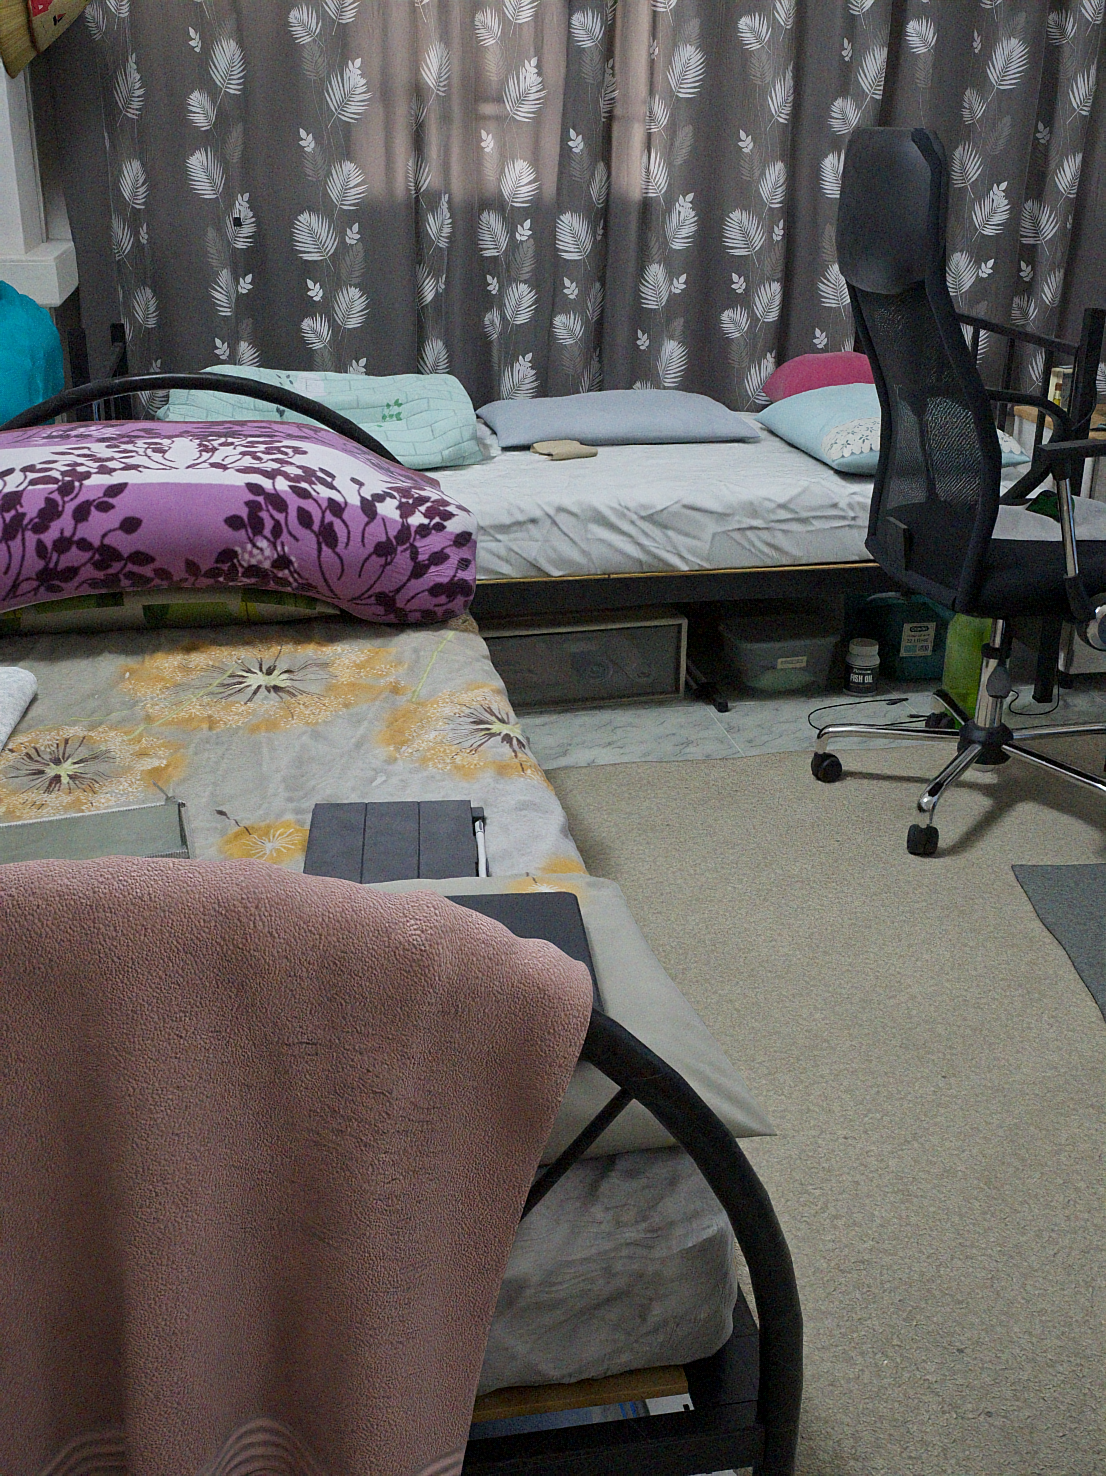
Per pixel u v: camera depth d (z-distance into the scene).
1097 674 3.644
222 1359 0.989
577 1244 1.111
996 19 3.814
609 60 3.701
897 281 2.434
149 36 3.434
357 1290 0.975
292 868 1.610
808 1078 2.101
